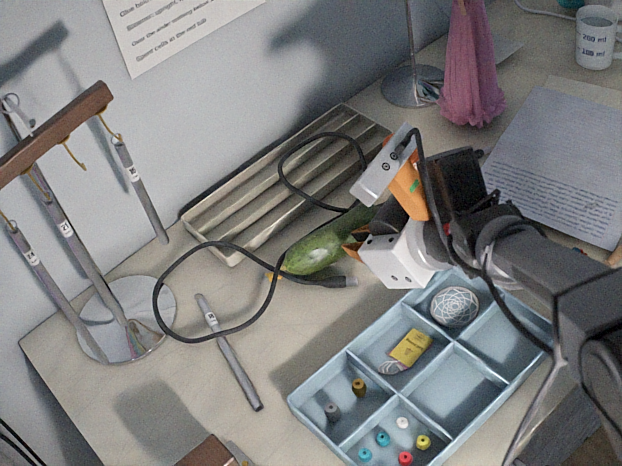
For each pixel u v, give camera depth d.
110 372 0.890
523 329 0.504
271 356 0.868
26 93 0.777
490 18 1.237
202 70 0.932
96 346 0.835
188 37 0.885
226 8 0.899
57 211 0.702
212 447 0.725
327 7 1.018
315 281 0.915
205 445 0.728
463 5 0.892
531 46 1.168
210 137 1.003
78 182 0.891
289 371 0.851
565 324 0.419
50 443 1.095
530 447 0.849
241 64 0.970
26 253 0.701
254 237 0.964
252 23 0.945
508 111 1.073
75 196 0.899
